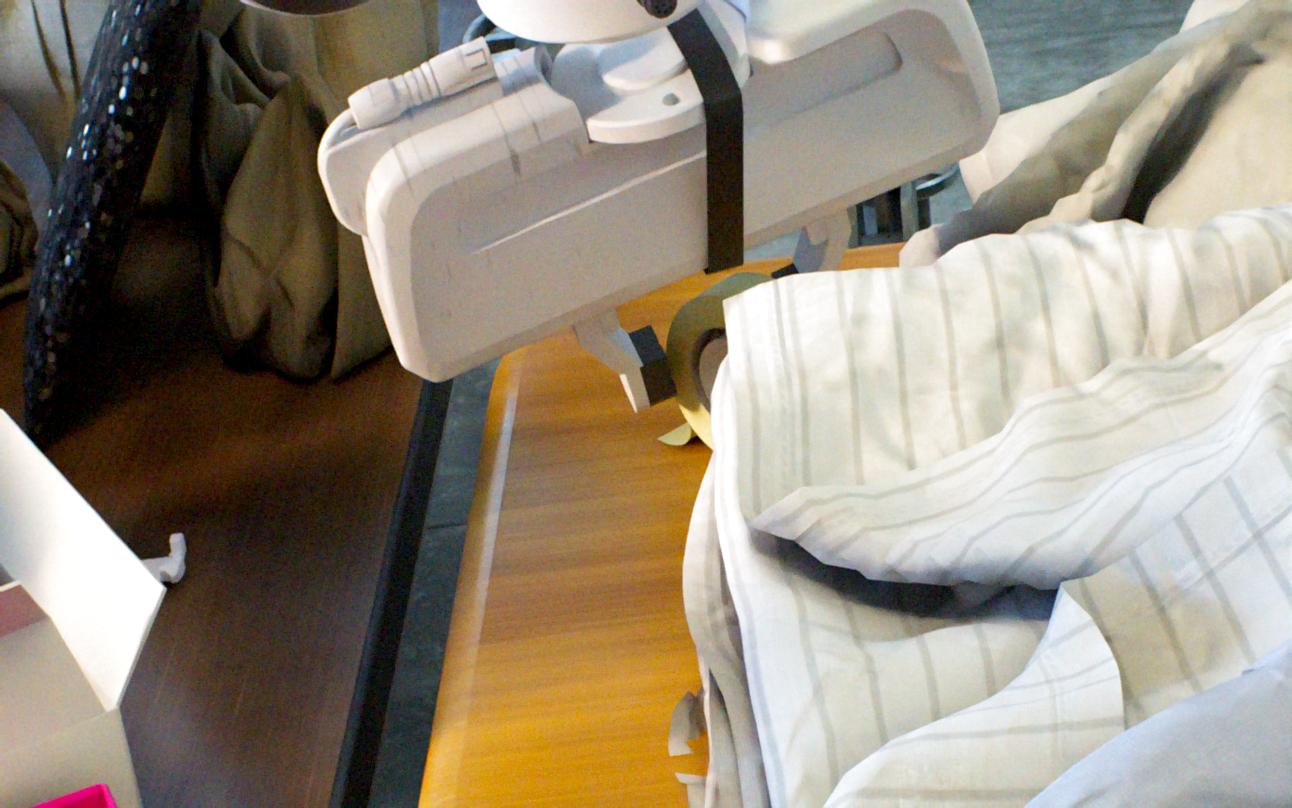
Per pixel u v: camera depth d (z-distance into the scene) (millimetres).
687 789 765
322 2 729
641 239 877
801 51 845
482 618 869
